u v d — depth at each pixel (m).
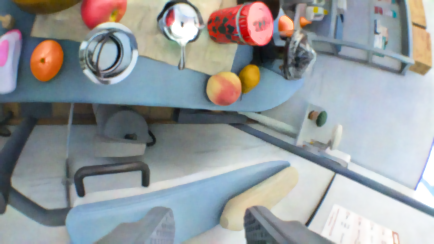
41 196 0.280
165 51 0.312
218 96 0.374
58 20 0.150
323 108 1.652
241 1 0.377
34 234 0.168
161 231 0.060
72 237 0.113
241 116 0.757
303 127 1.204
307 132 1.337
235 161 0.939
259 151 1.188
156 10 0.265
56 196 0.318
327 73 1.599
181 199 0.216
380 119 1.215
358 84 1.368
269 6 0.400
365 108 1.328
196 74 0.385
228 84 0.366
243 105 0.543
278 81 0.656
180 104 0.383
